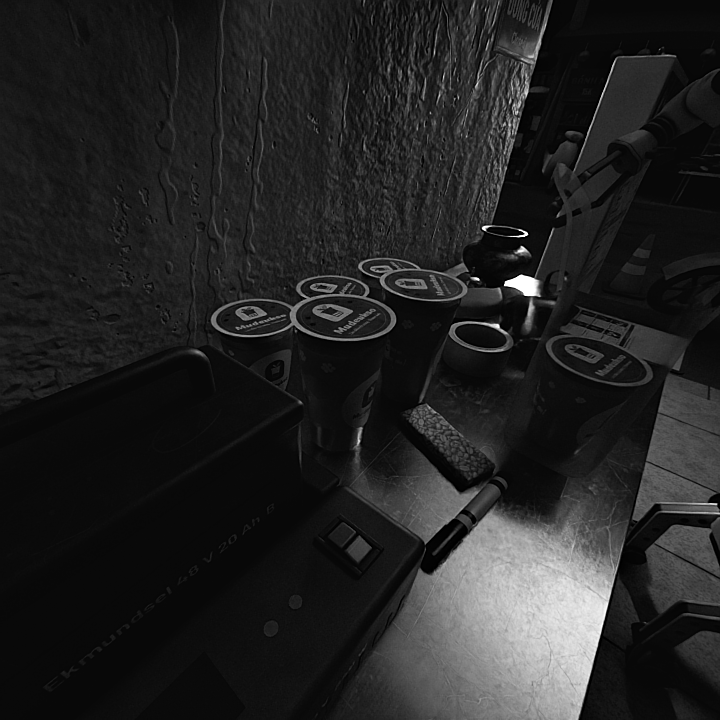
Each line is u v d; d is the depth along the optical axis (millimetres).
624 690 841
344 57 466
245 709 172
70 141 303
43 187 302
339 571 227
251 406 210
